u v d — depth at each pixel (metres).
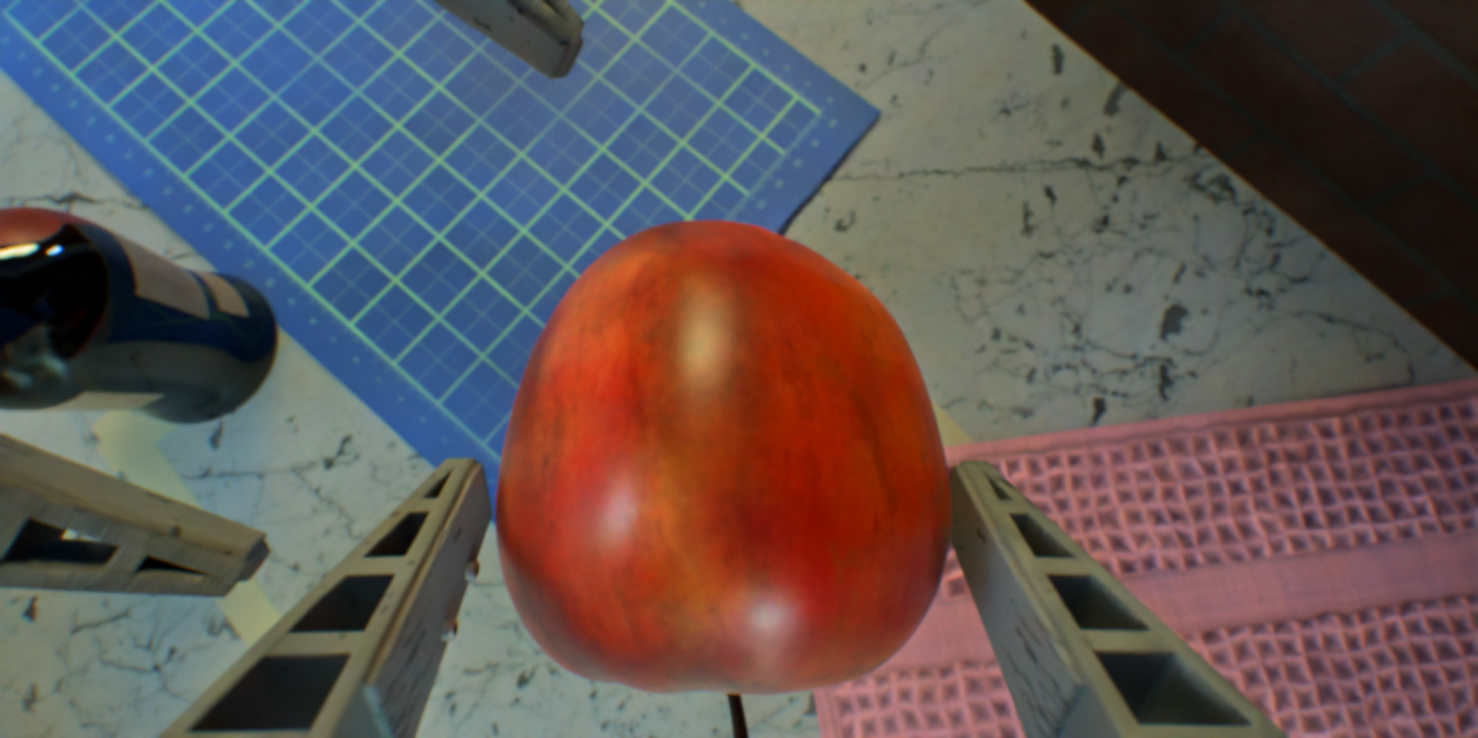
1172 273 0.283
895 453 0.081
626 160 0.292
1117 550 0.255
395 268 0.281
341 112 0.297
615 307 0.086
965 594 0.251
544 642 0.088
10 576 0.067
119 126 0.295
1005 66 0.306
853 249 0.286
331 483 0.263
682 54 0.304
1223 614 0.250
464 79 0.301
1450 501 0.259
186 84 0.300
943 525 0.088
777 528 0.072
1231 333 0.277
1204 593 0.252
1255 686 0.245
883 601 0.079
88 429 0.268
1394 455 0.263
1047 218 0.289
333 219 0.286
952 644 0.247
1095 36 0.683
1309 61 0.552
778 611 0.072
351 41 0.305
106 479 0.079
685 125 0.296
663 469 0.073
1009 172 0.294
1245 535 0.256
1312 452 0.263
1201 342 0.276
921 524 0.082
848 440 0.078
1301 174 0.617
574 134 0.295
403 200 0.288
